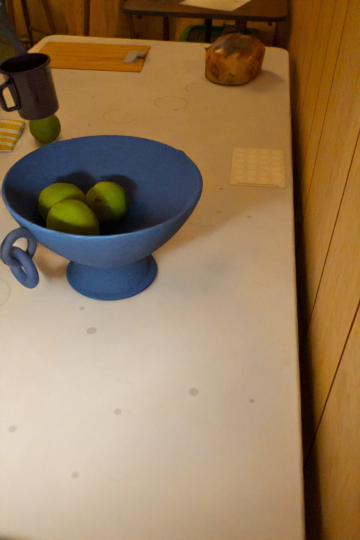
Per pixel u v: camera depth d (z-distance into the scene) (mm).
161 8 1930
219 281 754
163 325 685
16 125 1115
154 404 590
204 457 541
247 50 1304
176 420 574
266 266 782
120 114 1201
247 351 652
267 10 1923
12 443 551
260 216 885
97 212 713
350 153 577
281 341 666
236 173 995
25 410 583
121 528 485
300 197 1011
